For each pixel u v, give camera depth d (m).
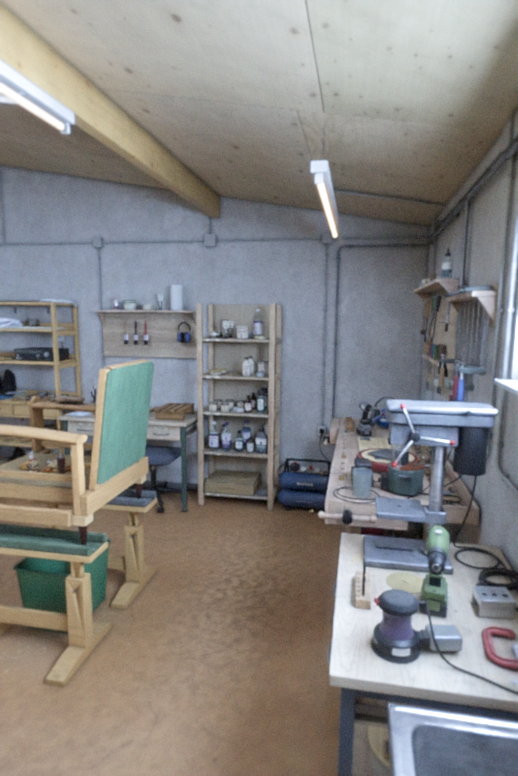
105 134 2.423
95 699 2.197
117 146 2.582
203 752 1.935
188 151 3.133
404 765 0.936
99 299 4.756
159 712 2.129
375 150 2.522
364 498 2.239
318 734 2.025
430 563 1.278
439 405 1.626
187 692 2.244
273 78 1.914
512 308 1.794
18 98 1.846
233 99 2.184
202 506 4.446
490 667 1.202
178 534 3.869
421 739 1.036
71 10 1.668
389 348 4.327
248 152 2.933
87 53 1.976
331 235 4.233
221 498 4.647
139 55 1.915
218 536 3.842
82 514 2.332
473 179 2.567
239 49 1.736
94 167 4.088
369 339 4.347
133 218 4.573
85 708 2.146
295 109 2.177
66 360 4.713
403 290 4.233
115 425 2.447
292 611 2.871
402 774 0.917
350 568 1.671
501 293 1.933
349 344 4.385
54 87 2.014
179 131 2.763
